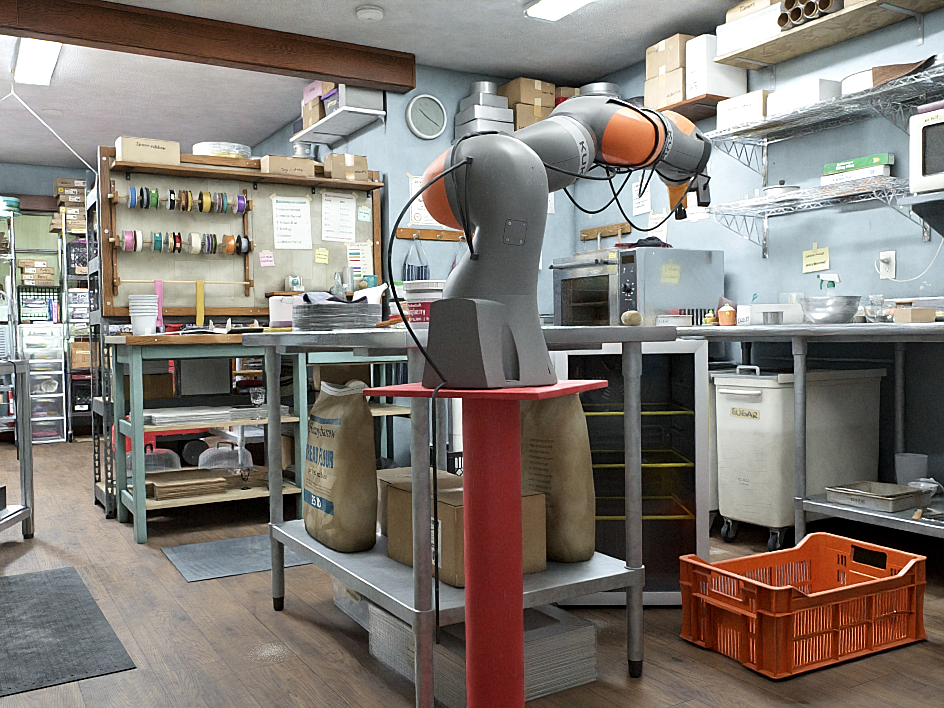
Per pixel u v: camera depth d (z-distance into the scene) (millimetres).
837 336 3140
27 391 3814
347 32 4393
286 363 4324
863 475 3567
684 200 2289
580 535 2241
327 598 2889
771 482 3314
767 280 4219
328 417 2484
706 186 2269
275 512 2752
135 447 3684
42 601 2897
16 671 2293
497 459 1497
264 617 2706
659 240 4291
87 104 5672
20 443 3811
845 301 3173
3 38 4409
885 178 3591
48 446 7107
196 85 5279
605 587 2125
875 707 2001
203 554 3485
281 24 4266
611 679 2182
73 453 6648
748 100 3901
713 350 4313
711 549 3447
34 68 4739
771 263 4195
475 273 1458
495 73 5129
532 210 1452
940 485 3242
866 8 3432
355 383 4574
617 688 2127
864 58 3736
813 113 3733
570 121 1650
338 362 4136
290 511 4323
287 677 2229
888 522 2908
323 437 2494
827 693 2081
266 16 4156
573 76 5216
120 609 2811
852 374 3493
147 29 4050
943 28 3436
